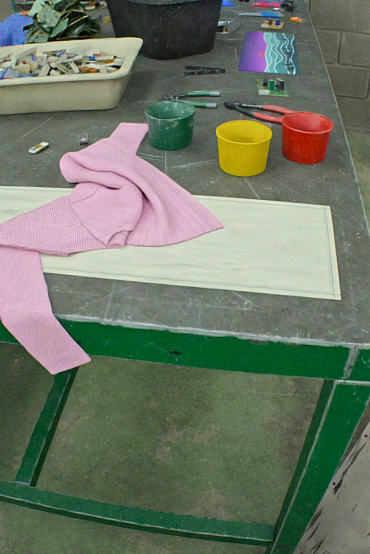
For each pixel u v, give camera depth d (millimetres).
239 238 641
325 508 1021
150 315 541
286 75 1132
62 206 686
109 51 1123
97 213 672
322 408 605
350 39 2548
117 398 1496
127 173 696
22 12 1896
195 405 1473
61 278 590
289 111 935
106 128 909
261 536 926
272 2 1856
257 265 600
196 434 1396
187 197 710
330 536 1016
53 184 758
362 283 572
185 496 1248
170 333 533
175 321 534
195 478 1288
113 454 1348
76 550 1127
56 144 866
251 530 937
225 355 543
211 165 790
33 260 609
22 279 584
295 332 517
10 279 584
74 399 1493
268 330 521
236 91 1045
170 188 730
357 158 2638
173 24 1158
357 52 2589
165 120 788
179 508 1221
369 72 2652
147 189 672
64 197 700
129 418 1441
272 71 1151
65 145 861
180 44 1210
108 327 543
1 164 818
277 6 1789
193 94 1016
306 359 528
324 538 1028
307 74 1141
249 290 567
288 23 1571
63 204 688
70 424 1423
